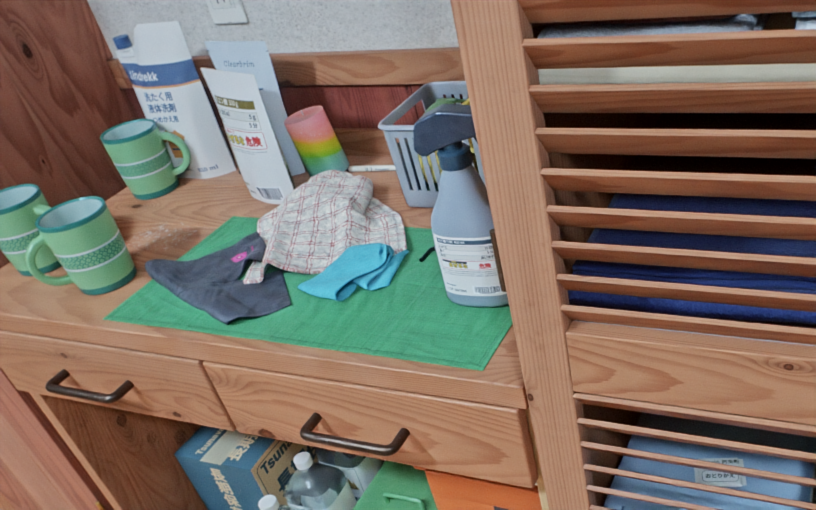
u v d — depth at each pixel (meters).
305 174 1.299
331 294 0.950
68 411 1.280
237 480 1.457
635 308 0.718
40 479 1.529
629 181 0.571
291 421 0.977
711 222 0.567
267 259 1.005
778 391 0.641
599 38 0.510
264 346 0.911
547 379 0.729
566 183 0.597
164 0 1.294
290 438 1.003
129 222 1.249
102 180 1.421
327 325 0.925
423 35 1.166
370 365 0.852
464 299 0.900
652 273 0.731
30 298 1.092
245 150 1.178
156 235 1.195
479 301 0.894
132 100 1.453
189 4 1.281
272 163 1.174
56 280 1.047
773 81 0.539
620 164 0.916
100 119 1.403
